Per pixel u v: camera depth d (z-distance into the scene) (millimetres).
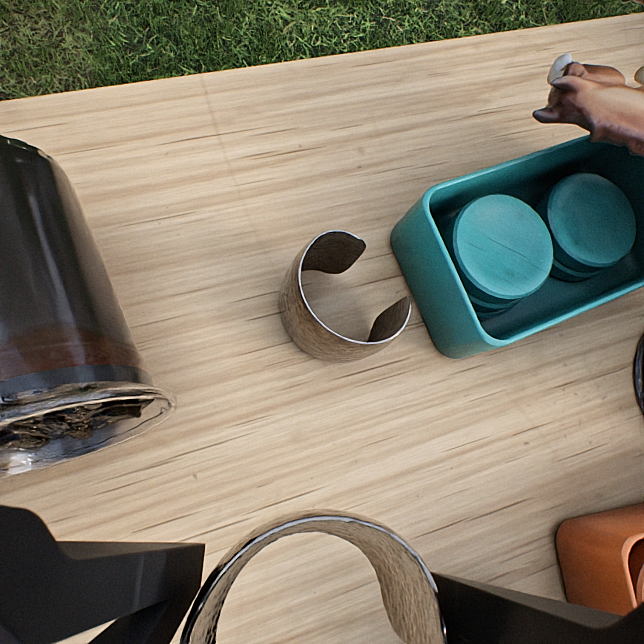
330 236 214
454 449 250
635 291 285
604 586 219
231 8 947
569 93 185
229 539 224
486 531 246
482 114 286
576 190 259
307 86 269
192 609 84
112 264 235
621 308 281
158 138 249
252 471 231
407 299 211
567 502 256
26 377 139
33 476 214
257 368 239
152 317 234
